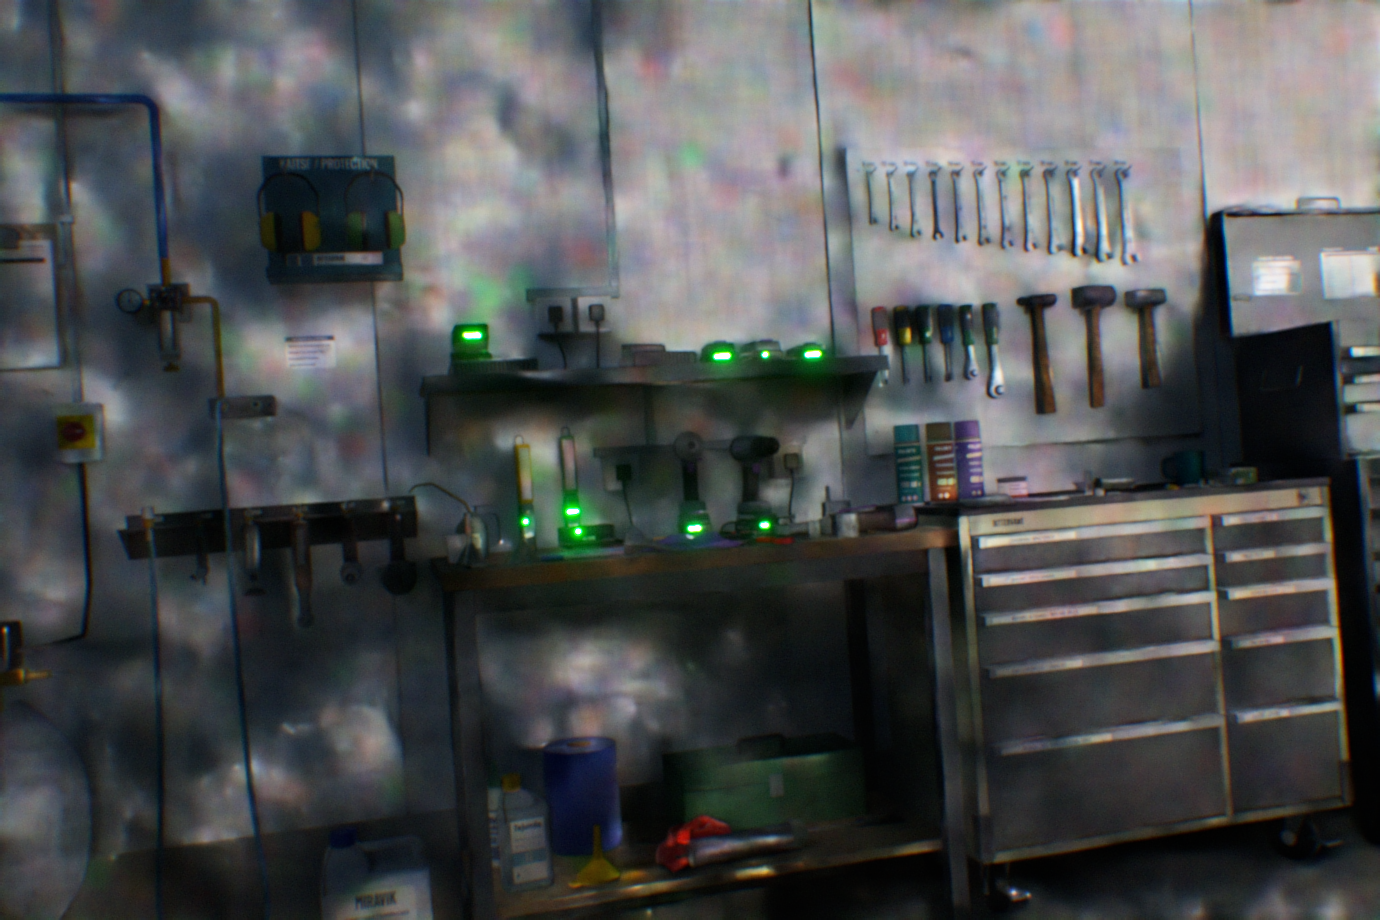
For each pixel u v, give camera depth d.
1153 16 3.413
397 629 2.875
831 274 3.155
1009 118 3.294
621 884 2.501
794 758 2.829
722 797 2.784
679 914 2.916
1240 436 3.448
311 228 2.755
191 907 2.737
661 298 3.042
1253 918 2.655
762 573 2.529
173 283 2.756
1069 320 3.289
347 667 2.833
